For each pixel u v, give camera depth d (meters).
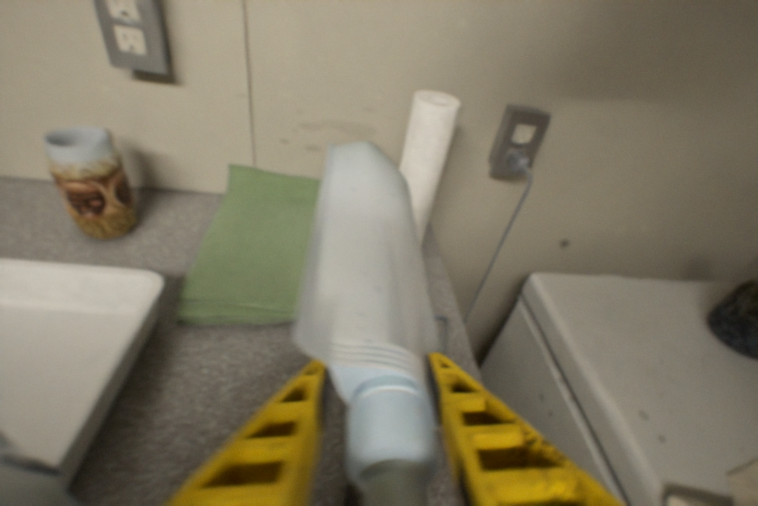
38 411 0.356
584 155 0.706
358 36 0.544
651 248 0.886
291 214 0.632
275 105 0.595
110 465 0.334
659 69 0.615
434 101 0.482
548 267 0.896
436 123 0.480
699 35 0.586
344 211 0.206
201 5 0.503
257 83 0.572
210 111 0.592
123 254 0.531
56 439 0.340
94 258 0.517
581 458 0.575
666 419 0.530
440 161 0.521
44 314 0.436
